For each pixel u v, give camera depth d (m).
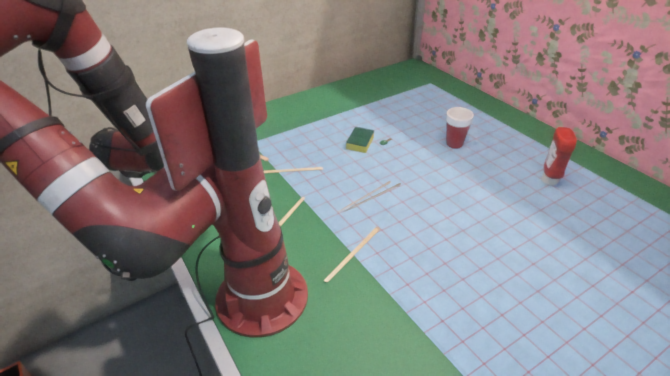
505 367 0.902
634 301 1.020
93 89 0.830
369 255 1.139
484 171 1.404
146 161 0.996
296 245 1.170
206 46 0.633
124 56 1.478
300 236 1.196
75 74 0.810
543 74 1.562
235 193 0.795
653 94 1.287
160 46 1.528
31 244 1.619
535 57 1.565
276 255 0.910
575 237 1.178
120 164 1.037
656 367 0.898
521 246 1.156
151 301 2.042
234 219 0.837
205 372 1.775
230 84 0.672
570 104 1.515
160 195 0.739
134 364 1.805
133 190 0.731
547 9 1.467
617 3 1.283
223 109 0.692
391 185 1.356
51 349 1.862
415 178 1.381
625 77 1.335
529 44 1.567
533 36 1.543
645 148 1.358
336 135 1.576
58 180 0.666
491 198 1.304
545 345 0.938
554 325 0.975
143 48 1.499
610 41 1.336
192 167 0.722
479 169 1.412
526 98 1.655
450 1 1.800
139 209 0.708
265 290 0.930
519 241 1.170
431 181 1.368
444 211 1.263
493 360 0.914
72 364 1.809
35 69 1.351
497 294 1.040
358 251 1.150
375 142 1.538
